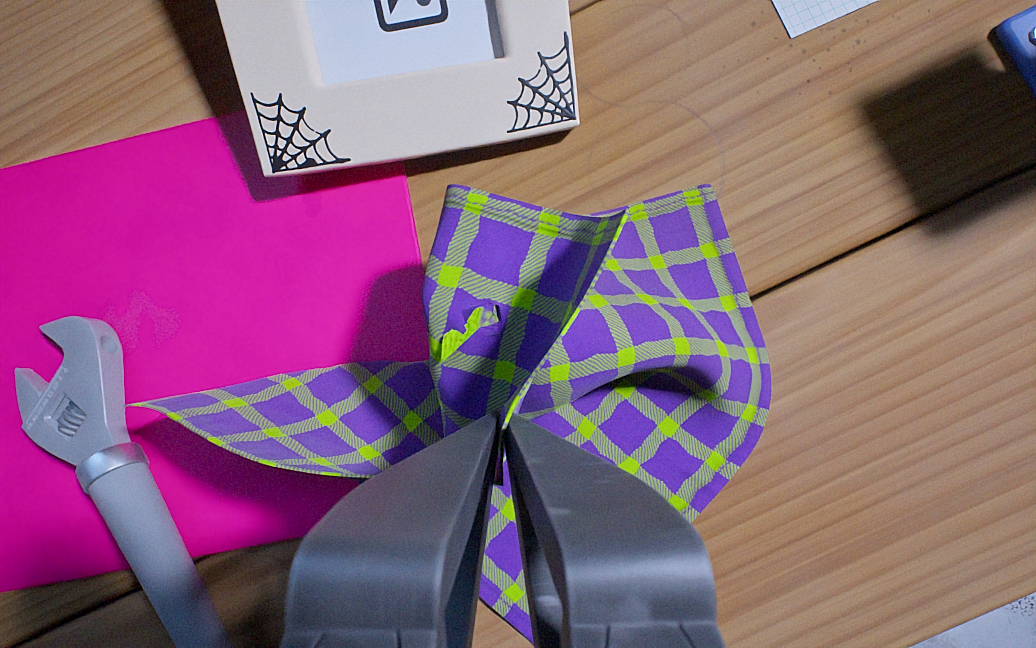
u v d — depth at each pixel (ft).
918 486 0.729
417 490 0.283
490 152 0.816
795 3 0.791
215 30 0.870
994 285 0.741
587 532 0.235
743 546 0.742
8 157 0.885
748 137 0.785
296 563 0.219
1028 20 0.745
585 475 0.303
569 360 0.589
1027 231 0.742
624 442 0.761
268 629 0.789
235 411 0.659
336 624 0.215
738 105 0.789
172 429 0.817
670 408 0.752
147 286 0.838
